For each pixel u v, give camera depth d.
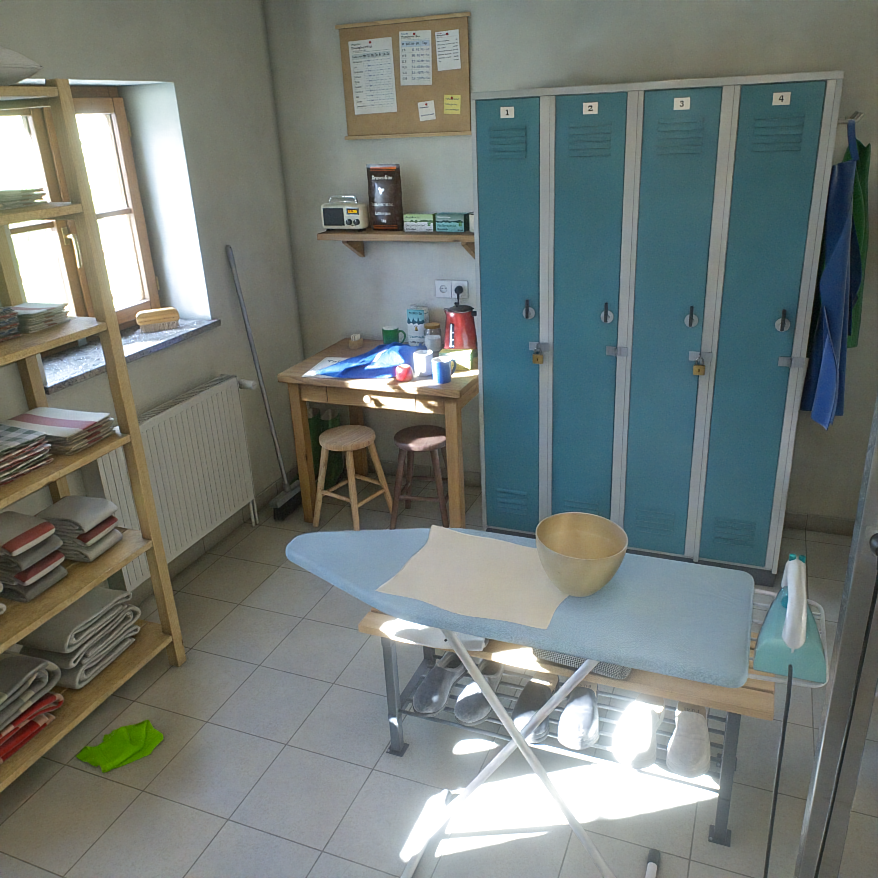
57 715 2.423
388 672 2.293
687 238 2.735
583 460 3.193
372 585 1.658
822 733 1.496
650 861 1.989
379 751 2.410
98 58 2.756
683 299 2.815
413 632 2.167
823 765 1.505
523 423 3.234
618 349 2.968
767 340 2.759
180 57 3.125
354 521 3.590
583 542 1.660
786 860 2.001
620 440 3.102
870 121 2.876
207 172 3.342
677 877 1.971
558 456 3.229
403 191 3.649
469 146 3.458
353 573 1.705
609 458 3.147
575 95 2.702
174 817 2.216
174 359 3.272
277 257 3.881
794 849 2.029
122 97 3.217
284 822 2.183
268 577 3.363
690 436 2.989
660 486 3.109
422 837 2.089
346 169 3.715
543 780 1.782
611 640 1.450
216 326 3.455
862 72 2.831
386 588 1.644
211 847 2.119
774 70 2.930
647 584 1.613
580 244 2.881
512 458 3.313
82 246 2.282
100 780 2.356
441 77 3.381
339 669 2.779
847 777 1.495
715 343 2.829
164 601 2.726
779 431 2.858
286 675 2.762
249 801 2.256
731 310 2.767
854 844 2.034
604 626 1.490
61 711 2.439
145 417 3.038
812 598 3.037
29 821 2.227
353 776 2.324
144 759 2.426
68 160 2.187
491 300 3.090
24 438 2.233
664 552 3.230
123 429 2.493
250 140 3.589
